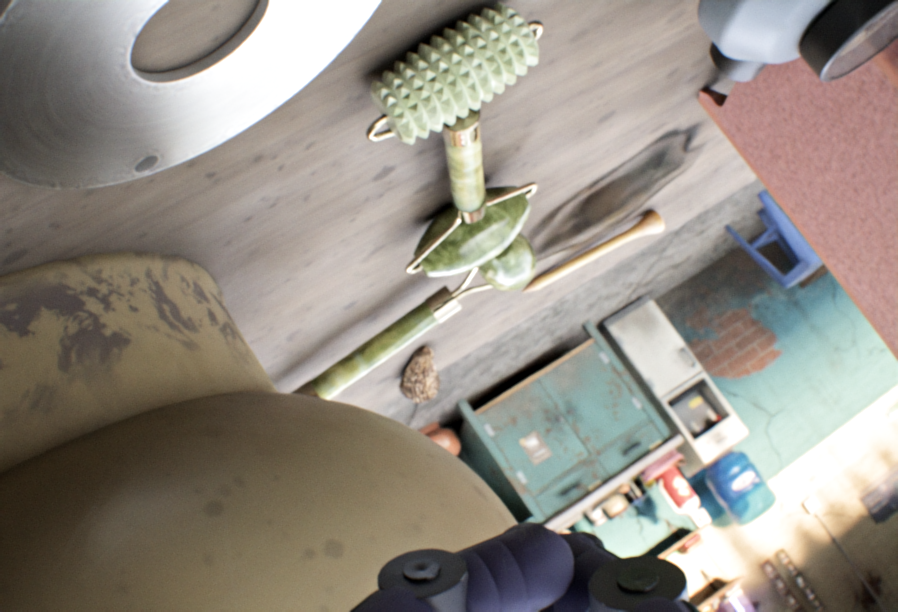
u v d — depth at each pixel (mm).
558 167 480
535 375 6304
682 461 6273
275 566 244
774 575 6623
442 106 311
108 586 231
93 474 257
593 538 166
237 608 235
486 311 610
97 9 220
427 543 272
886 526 6839
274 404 300
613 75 427
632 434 6252
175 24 245
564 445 6182
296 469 269
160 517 246
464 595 144
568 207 538
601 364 6371
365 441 293
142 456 263
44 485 255
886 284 457
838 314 7293
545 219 530
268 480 262
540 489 6084
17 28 210
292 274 407
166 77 257
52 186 262
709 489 6778
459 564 147
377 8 290
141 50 246
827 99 429
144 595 231
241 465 264
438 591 142
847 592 6664
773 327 7201
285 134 317
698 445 6468
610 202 571
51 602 228
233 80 272
